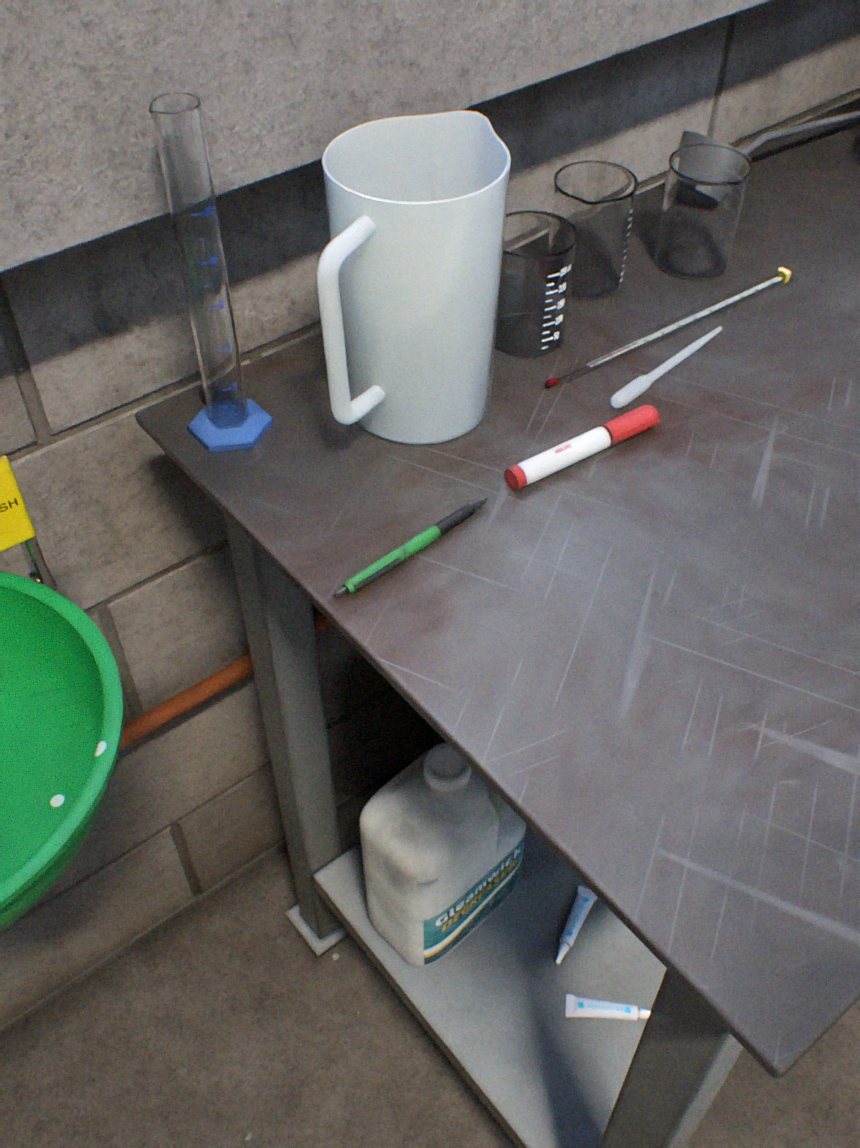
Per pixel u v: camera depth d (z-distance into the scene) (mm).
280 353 903
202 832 1394
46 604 738
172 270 876
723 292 965
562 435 829
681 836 594
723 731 642
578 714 650
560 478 795
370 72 776
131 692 1151
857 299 957
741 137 1261
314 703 1093
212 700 1245
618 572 730
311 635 1021
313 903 1368
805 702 656
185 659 1171
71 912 1313
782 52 1217
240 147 745
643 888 573
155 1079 1329
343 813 1583
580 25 878
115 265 841
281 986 1408
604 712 651
